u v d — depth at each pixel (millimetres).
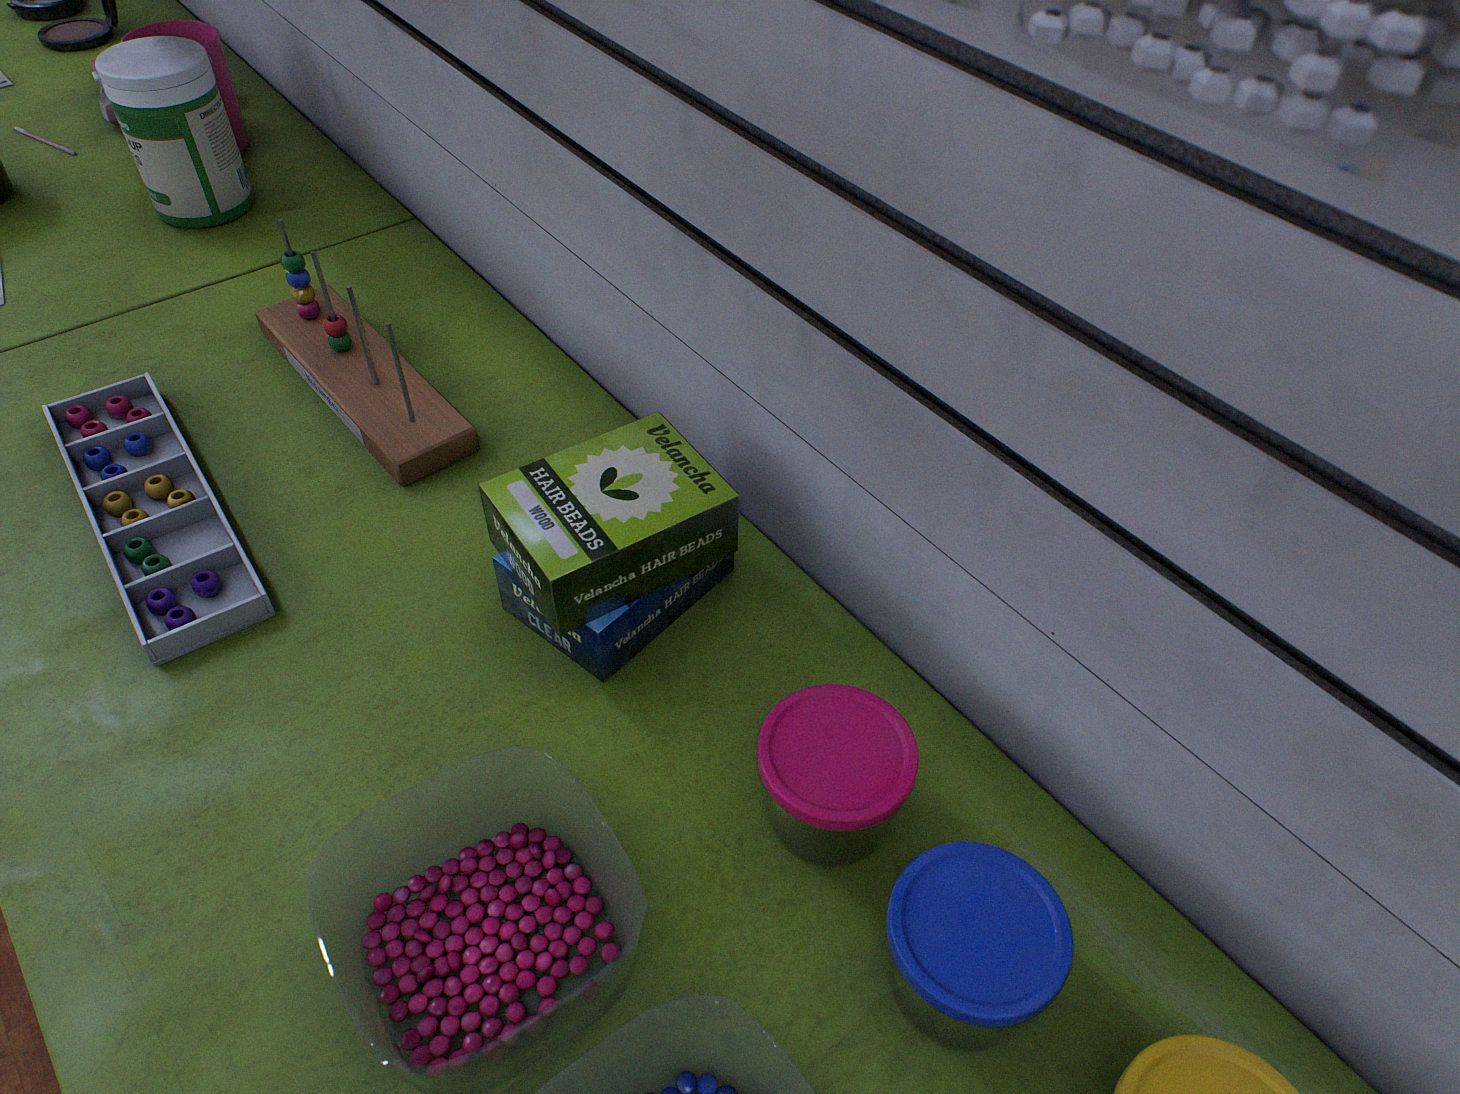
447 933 494
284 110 1081
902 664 615
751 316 590
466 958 486
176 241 910
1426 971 417
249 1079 458
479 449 736
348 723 581
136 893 513
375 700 592
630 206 643
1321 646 388
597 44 602
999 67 404
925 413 507
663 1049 468
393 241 917
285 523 684
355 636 622
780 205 526
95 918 505
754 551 674
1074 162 381
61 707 585
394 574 656
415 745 572
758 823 544
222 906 510
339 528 682
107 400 749
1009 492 485
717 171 556
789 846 535
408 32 797
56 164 995
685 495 579
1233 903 487
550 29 627
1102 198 378
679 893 517
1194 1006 486
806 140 490
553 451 736
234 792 551
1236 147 332
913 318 485
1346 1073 468
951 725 587
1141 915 514
